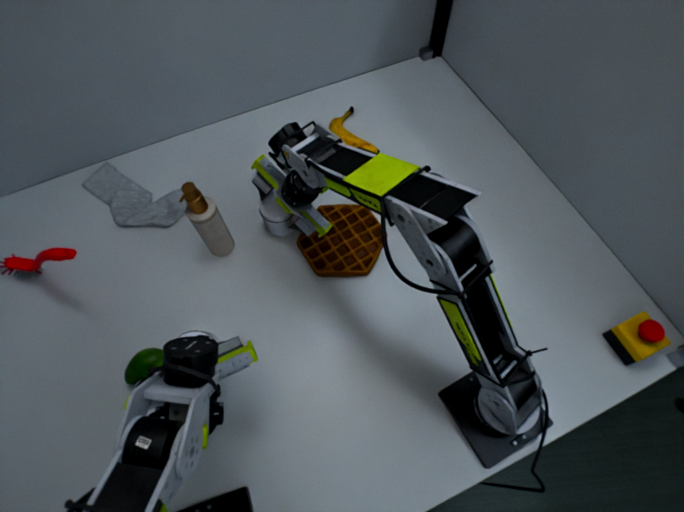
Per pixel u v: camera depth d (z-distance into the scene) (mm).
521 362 542
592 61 715
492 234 866
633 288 800
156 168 976
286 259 851
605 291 798
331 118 1037
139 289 827
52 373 750
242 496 637
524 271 824
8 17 673
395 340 764
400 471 662
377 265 839
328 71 1060
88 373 749
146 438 392
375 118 1033
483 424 644
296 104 1064
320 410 710
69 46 753
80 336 783
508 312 784
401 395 718
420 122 1023
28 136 861
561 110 823
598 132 761
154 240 881
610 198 793
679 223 678
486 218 885
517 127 966
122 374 747
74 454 684
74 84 814
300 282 825
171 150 1001
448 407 692
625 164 733
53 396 730
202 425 432
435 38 1083
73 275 846
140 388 423
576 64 748
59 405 723
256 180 758
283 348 763
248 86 996
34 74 766
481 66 1000
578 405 701
